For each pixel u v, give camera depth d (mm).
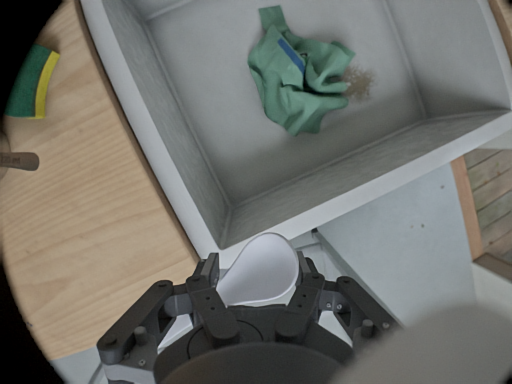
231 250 347
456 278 1541
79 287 301
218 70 518
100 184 287
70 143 274
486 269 1421
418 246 1448
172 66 502
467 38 406
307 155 576
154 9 464
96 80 268
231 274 191
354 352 101
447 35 442
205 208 372
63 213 285
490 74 398
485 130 382
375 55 564
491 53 376
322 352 99
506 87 379
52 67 253
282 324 104
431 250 1469
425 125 560
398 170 367
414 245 1443
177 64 503
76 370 1240
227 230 425
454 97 498
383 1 546
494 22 357
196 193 360
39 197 276
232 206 567
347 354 98
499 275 1332
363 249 1392
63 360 1218
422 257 1466
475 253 1537
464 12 383
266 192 573
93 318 311
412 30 517
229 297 185
